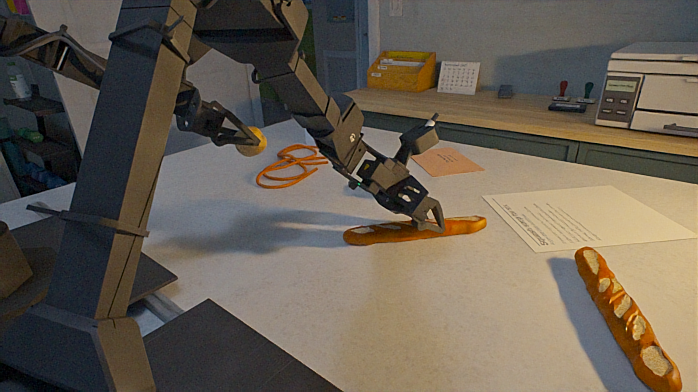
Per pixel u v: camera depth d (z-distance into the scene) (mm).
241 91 2686
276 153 1128
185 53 251
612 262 602
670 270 579
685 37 1265
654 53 1016
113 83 243
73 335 213
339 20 4249
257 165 1046
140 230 235
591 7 1385
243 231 732
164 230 748
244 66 2704
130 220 231
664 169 1046
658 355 418
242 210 811
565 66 1497
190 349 444
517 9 1528
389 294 555
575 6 1412
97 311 219
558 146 1187
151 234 736
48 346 218
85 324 215
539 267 598
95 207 231
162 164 1082
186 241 708
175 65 248
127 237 231
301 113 462
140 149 232
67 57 486
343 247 669
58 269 233
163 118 244
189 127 535
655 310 507
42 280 558
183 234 731
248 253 665
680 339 463
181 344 451
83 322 216
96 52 1986
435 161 1014
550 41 1498
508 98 1528
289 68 374
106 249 224
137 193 234
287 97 432
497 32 1602
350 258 639
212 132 571
